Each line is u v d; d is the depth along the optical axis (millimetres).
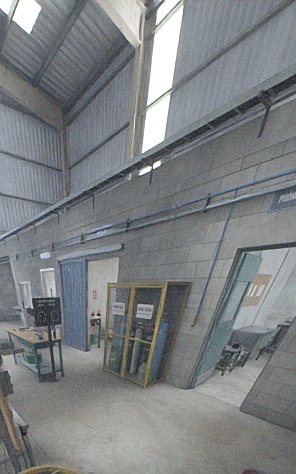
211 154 2347
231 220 2423
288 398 2621
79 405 3322
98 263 6041
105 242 3993
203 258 2792
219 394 3636
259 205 2201
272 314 5505
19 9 5581
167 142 2461
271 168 2044
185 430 2740
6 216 9084
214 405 3305
